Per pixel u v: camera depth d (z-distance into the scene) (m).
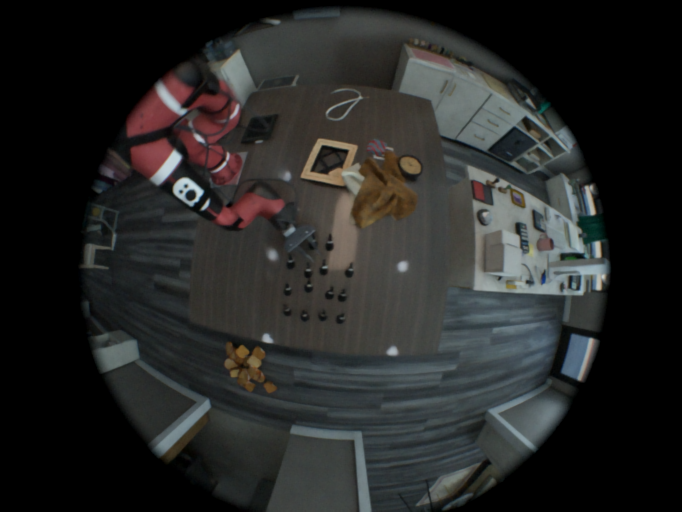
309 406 1.366
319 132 0.730
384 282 0.705
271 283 0.701
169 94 0.100
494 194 0.656
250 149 0.725
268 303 0.698
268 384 1.338
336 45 0.753
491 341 1.401
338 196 0.717
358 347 0.695
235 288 0.699
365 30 0.576
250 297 0.698
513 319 1.411
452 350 1.396
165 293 1.390
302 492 0.593
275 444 1.336
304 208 0.714
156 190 1.435
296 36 0.626
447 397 1.376
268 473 1.301
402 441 1.351
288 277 0.703
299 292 0.701
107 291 1.366
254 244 0.707
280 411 1.359
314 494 0.590
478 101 0.804
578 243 0.655
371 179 0.696
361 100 0.742
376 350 0.695
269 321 0.695
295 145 0.726
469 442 1.341
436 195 0.722
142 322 1.368
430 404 1.373
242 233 0.708
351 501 0.545
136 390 0.837
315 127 0.731
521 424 0.889
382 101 0.744
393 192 0.687
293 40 0.666
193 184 0.283
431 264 0.710
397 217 0.707
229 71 0.719
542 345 1.399
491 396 1.373
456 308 1.411
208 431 1.321
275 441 1.338
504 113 0.783
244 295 0.698
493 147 1.277
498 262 0.552
